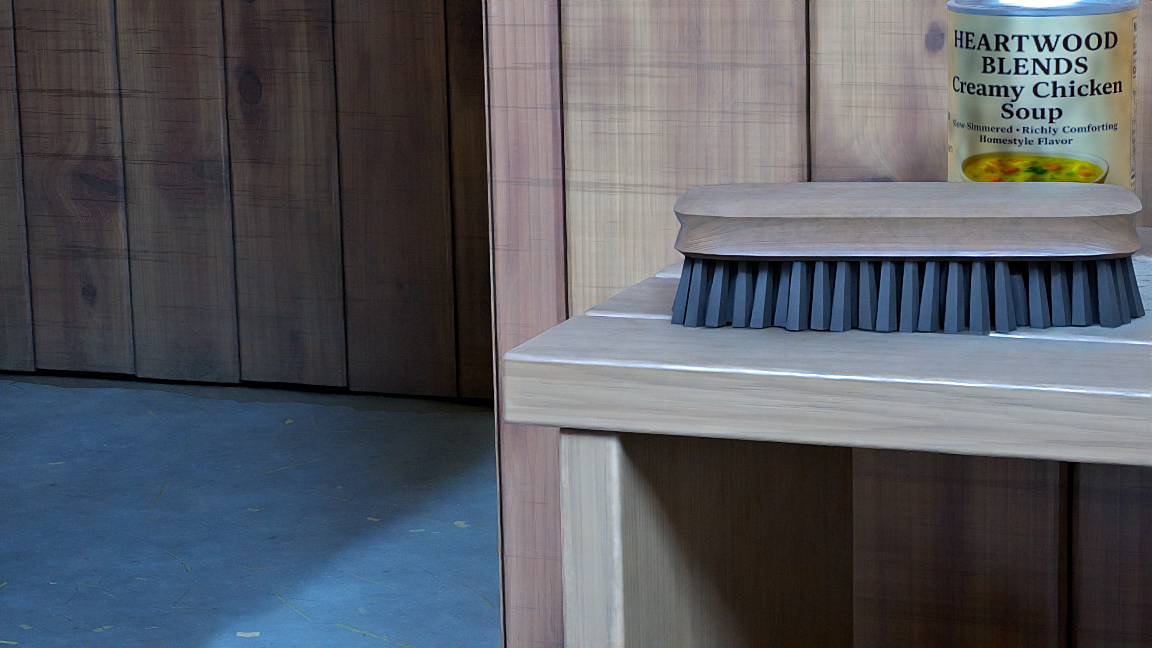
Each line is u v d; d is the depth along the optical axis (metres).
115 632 2.279
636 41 1.424
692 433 1.058
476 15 2.930
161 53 3.071
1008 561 1.407
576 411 1.073
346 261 3.039
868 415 1.031
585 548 1.089
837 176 1.400
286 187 3.048
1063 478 1.390
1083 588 1.395
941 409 1.021
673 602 1.145
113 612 2.332
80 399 3.103
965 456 1.404
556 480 1.487
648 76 1.426
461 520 2.582
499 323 1.482
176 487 2.723
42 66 3.127
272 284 3.077
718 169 1.422
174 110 3.078
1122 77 1.220
